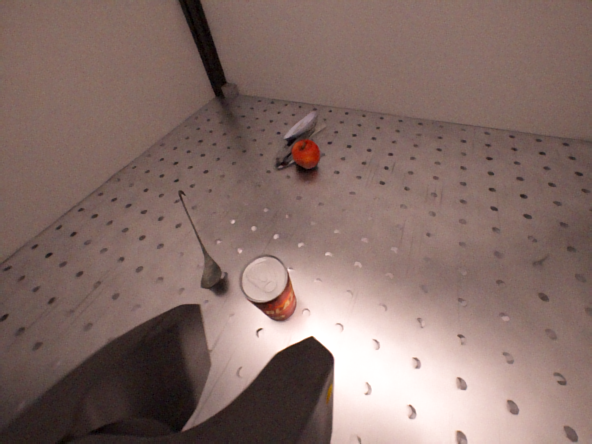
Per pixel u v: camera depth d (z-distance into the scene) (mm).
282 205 425
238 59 639
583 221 351
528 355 255
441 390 243
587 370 243
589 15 341
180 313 128
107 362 89
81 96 430
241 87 711
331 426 111
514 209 376
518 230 351
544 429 219
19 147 377
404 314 292
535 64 405
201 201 450
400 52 472
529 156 448
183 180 494
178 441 63
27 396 272
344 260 346
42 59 372
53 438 64
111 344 100
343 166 478
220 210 431
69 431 66
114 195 484
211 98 725
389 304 301
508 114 480
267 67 621
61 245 412
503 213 373
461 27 407
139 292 342
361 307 302
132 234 413
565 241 334
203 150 558
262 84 671
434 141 503
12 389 278
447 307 293
